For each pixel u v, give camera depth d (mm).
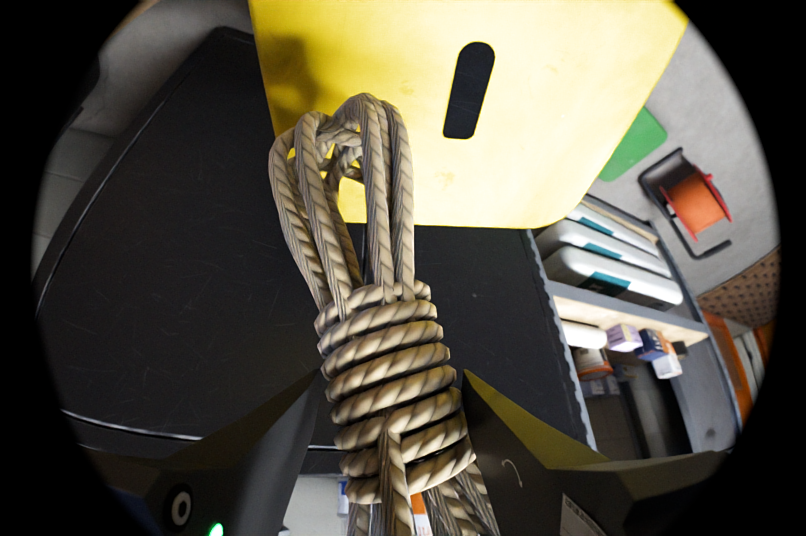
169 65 736
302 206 144
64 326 268
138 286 325
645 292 979
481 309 533
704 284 1828
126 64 710
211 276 369
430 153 252
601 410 1166
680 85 815
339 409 107
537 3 166
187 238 379
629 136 939
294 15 168
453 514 94
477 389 103
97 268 312
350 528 110
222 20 668
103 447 237
